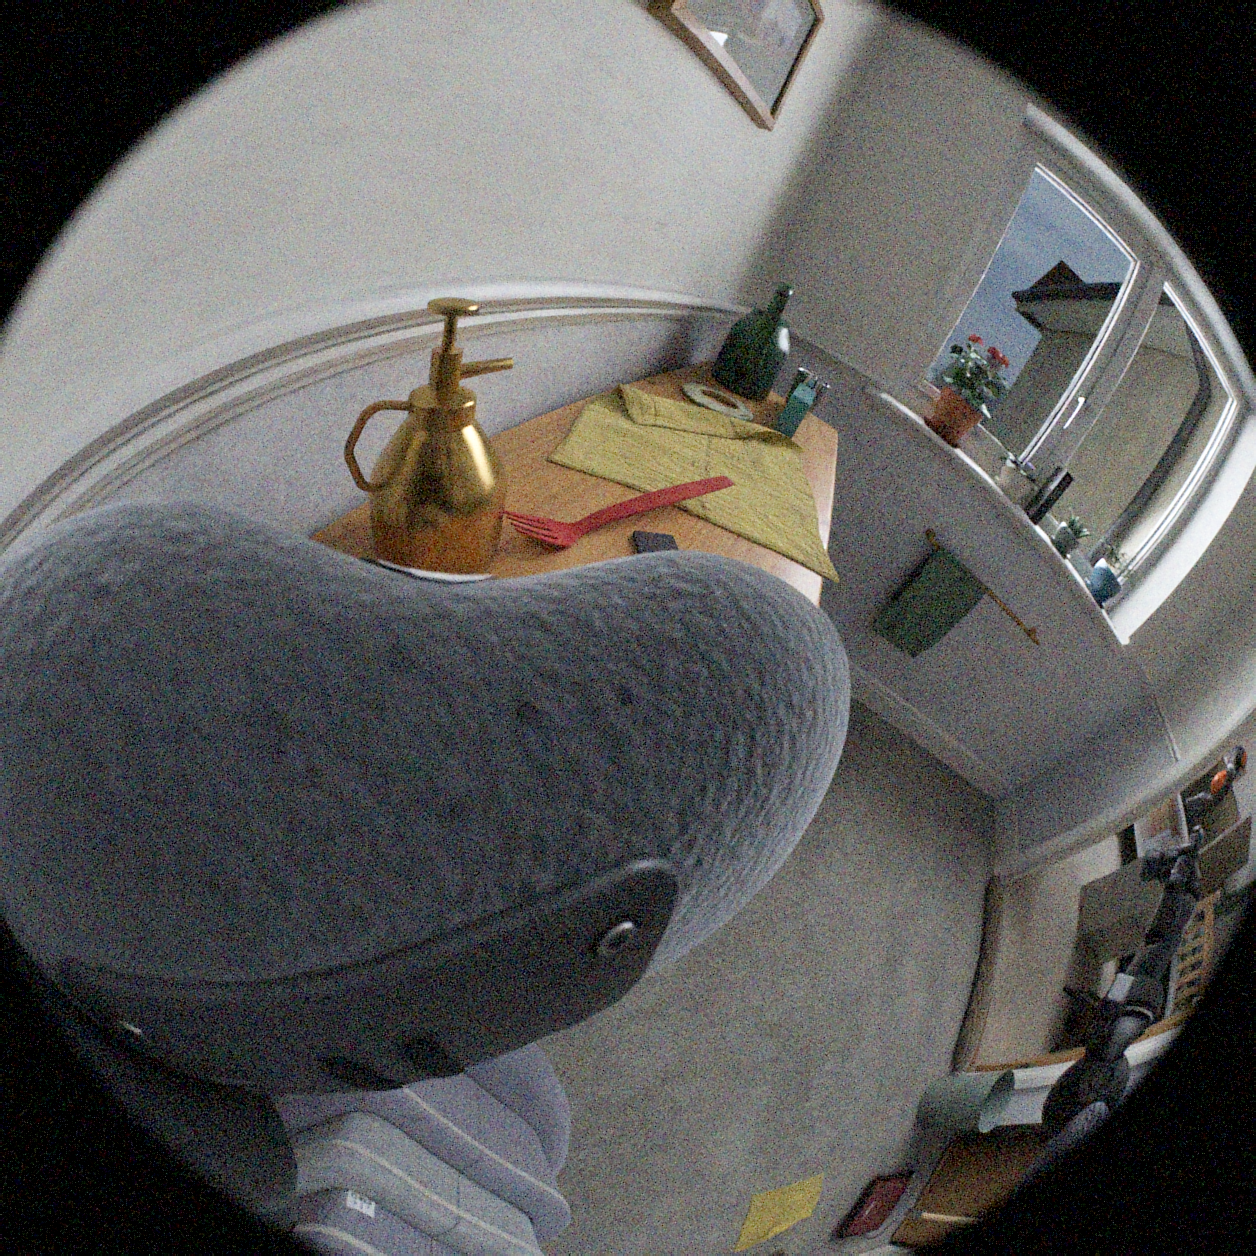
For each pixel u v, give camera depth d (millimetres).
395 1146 154
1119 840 1554
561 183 187
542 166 163
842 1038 676
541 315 275
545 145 147
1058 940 924
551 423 356
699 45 92
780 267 737
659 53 100
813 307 771
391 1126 186
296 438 175
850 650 1346
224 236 62
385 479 168
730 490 370
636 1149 440
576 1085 536
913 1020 710
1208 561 345
